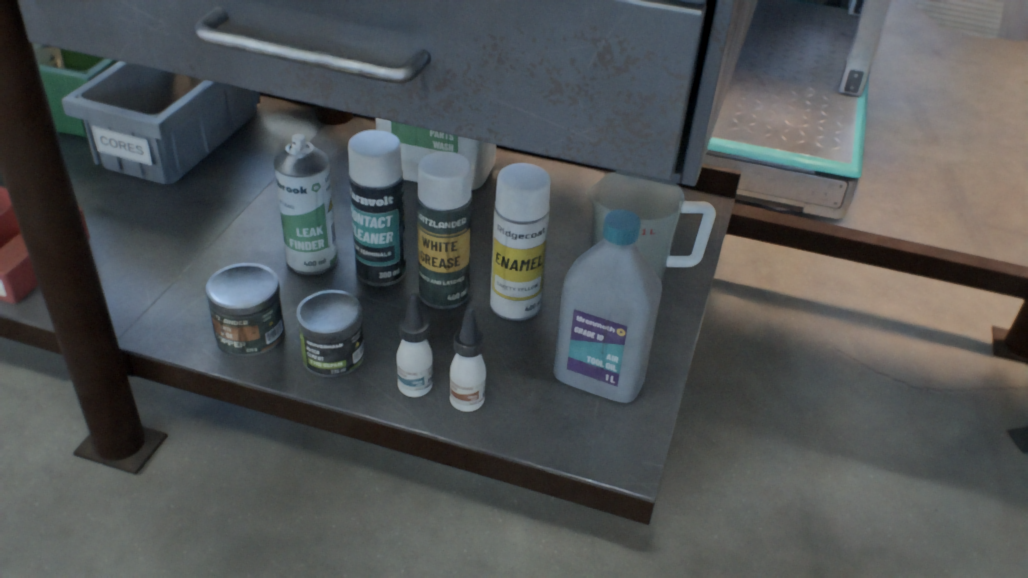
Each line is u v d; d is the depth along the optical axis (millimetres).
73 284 1027
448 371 1154
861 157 1594
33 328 1189
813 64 1836
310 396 1112
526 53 702
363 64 705
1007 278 1376
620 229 994
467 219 1167
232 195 1408
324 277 1277
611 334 1065
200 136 1447
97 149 1418
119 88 1442
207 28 733
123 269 1268
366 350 1175
